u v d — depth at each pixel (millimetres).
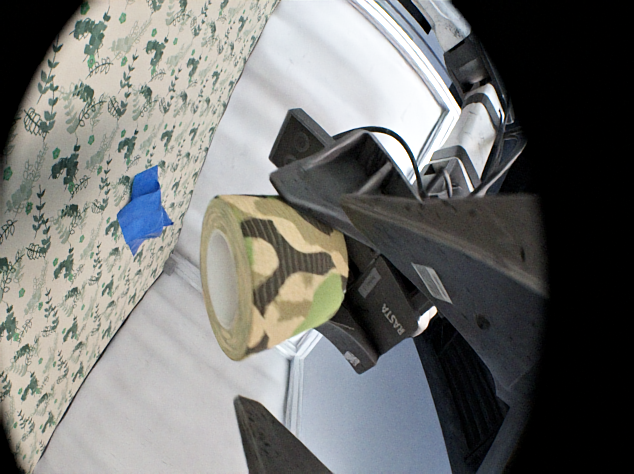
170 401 556
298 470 62
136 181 349
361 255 148
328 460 781
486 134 164
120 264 444
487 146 167
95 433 374
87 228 273
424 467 1073
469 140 166
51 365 259
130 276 526
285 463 61
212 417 601
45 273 200
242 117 636
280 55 533
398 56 448
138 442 432
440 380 2414
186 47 280
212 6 259
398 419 1235
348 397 1089
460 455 1521
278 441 67
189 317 769
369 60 486
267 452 60
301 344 898
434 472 1097
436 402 1856
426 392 1817
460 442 1711
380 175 104
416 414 1424
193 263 864
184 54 288
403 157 580
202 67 367
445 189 171
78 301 312
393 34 392
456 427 1877
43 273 195
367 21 424
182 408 564
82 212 246
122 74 192
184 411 563
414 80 465
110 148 249
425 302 127
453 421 1912
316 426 861
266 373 829
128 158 308
